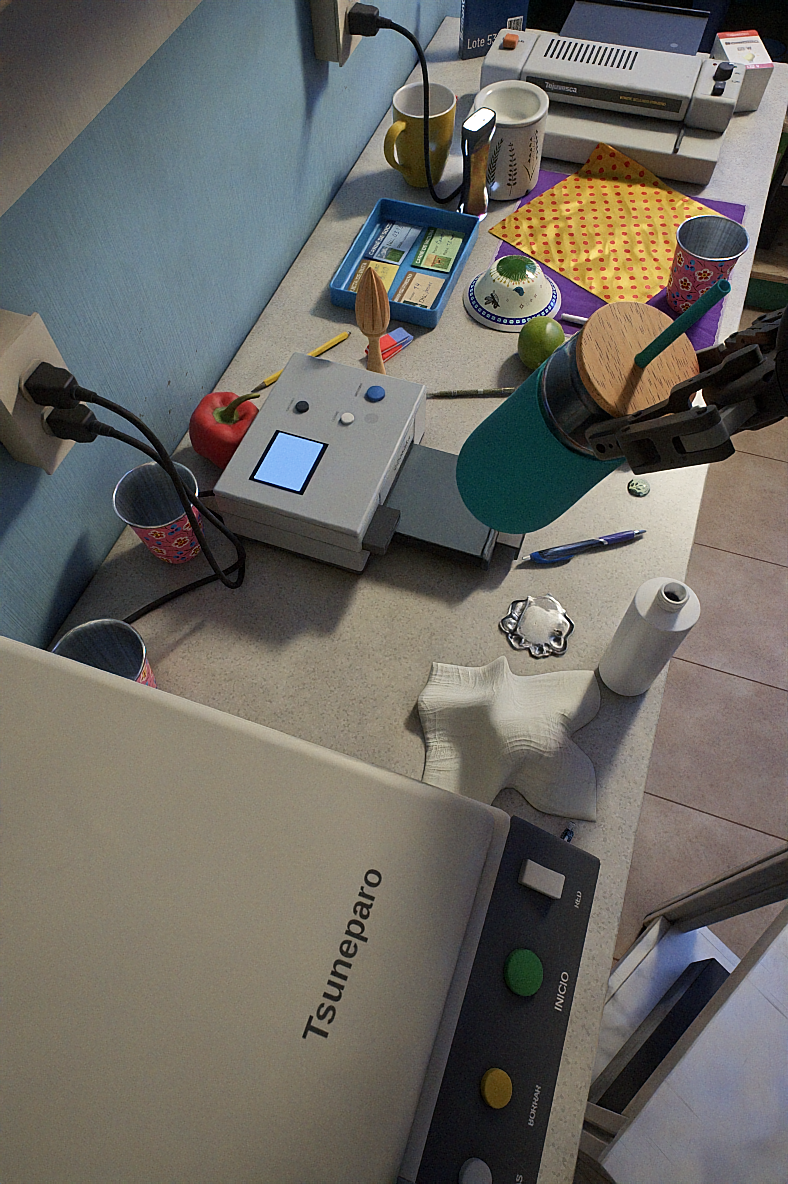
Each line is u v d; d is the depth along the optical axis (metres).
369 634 0.778
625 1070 1.020
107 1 0.621
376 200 1.133
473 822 0.392
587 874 0.438
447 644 0.770
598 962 0.625
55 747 0.417
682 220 1.088
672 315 0.996
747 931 1.327
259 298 1.010
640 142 1.113
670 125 1.131
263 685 0.752
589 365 0.436
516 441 0.512
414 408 0.815
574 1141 0.568
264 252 0.986
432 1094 0.365
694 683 1.554
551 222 1.094
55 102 0.597
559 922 0.421
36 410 0.616
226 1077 0.340
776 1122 0.567
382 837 0.389
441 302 0.982
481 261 1.060
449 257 1.058
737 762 1.472
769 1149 0.560
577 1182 1.054
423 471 0.832
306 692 0.748
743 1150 0.559
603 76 1.119
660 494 0.856
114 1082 0.341
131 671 0.755
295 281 1.049
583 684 0.743
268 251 0.996
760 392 0.358
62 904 0.377
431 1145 0.360
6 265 0.595
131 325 0.764
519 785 0.690
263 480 0.768
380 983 0.357
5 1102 0.339
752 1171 0.554
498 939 0.404
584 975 0.621
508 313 0.985
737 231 0.938
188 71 0.740
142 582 0.815
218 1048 0.346
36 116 0.584
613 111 1.152
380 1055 0.343
